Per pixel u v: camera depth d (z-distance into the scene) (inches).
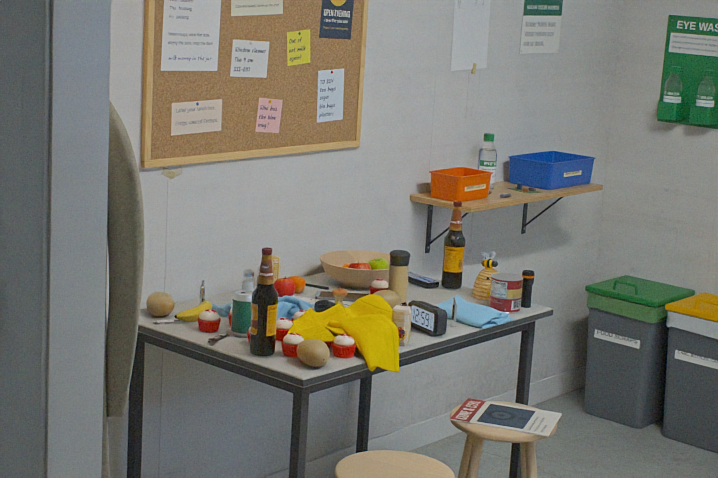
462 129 190.45
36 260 81.05
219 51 152.44
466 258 196.90
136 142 146.39
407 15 176.85
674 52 211.47
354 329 139.31
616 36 217.02
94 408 85.52
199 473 163.06
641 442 203.51
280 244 166.48
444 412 199.80
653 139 215.96
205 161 153.54
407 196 183.79
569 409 216.58
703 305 202.71
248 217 161.41
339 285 153.31
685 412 203.11
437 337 146.09
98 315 84.38
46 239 80.63
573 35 207.51
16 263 83.38
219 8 151.24
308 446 177.59
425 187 186.44
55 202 80.34
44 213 80.19
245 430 167.83
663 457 197.81
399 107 179.04
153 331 143.15
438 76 184.13
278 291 157.36
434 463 140.07
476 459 153.27
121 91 143.59
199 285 157.36
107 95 81.81
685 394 202.64
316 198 169.93
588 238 221.96
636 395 208.26
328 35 165.40
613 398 211.08
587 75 212.62
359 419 180.89
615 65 218.42
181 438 159.69
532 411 157.90
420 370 193.35
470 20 187.04
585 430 207.25
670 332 202.79
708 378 199.71
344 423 182.42
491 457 193.63
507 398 211.29
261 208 162.80
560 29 204.51
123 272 87.52
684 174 213.14
